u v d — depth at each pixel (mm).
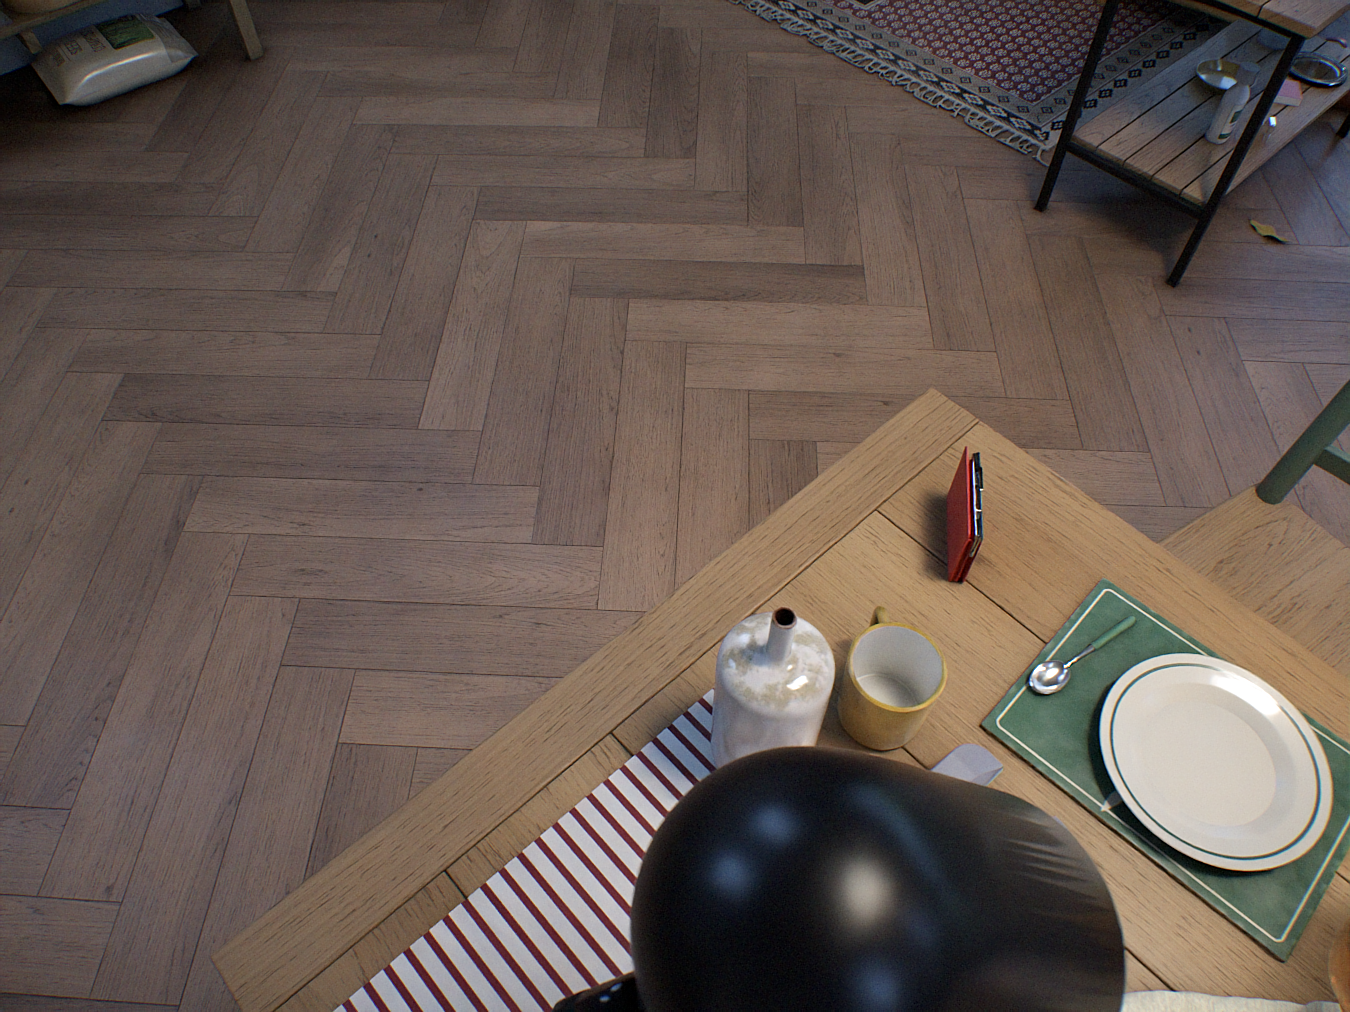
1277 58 2525
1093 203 2506
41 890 1499
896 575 961
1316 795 803
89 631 1773
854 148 2647
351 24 3060
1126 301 2286
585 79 2856
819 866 269
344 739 1650
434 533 1901
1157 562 968
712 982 266
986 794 361
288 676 1720
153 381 2145
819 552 977
